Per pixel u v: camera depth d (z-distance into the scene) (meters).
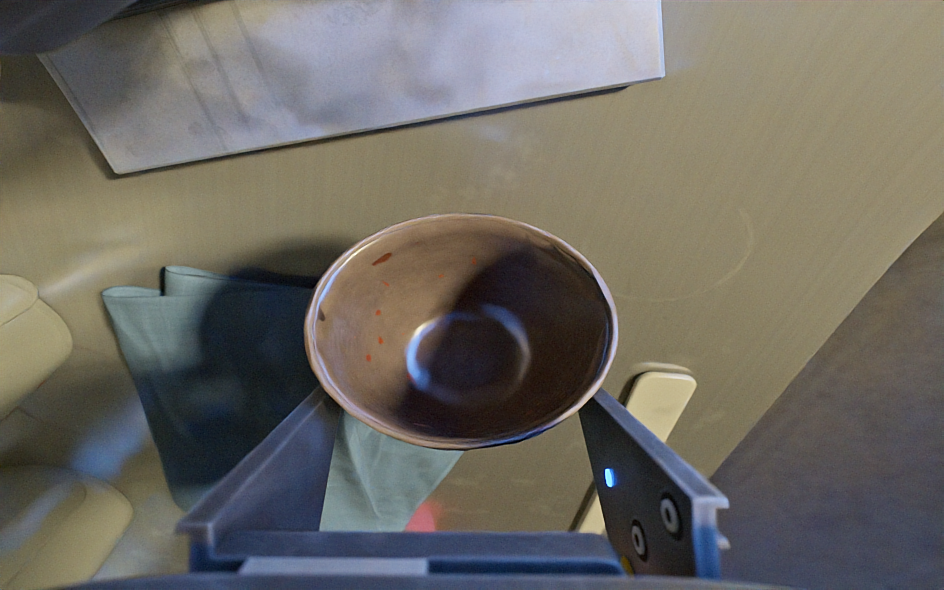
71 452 0.341
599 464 0.125
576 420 0.289
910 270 1.204
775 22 0.171
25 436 0.333
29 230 0.239
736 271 0.227
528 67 0.172
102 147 0.198
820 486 1.678
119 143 0.197
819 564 1.914
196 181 0.219
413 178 0.212
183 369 0.255
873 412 1.473
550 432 0.296
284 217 0.226
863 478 1.636
